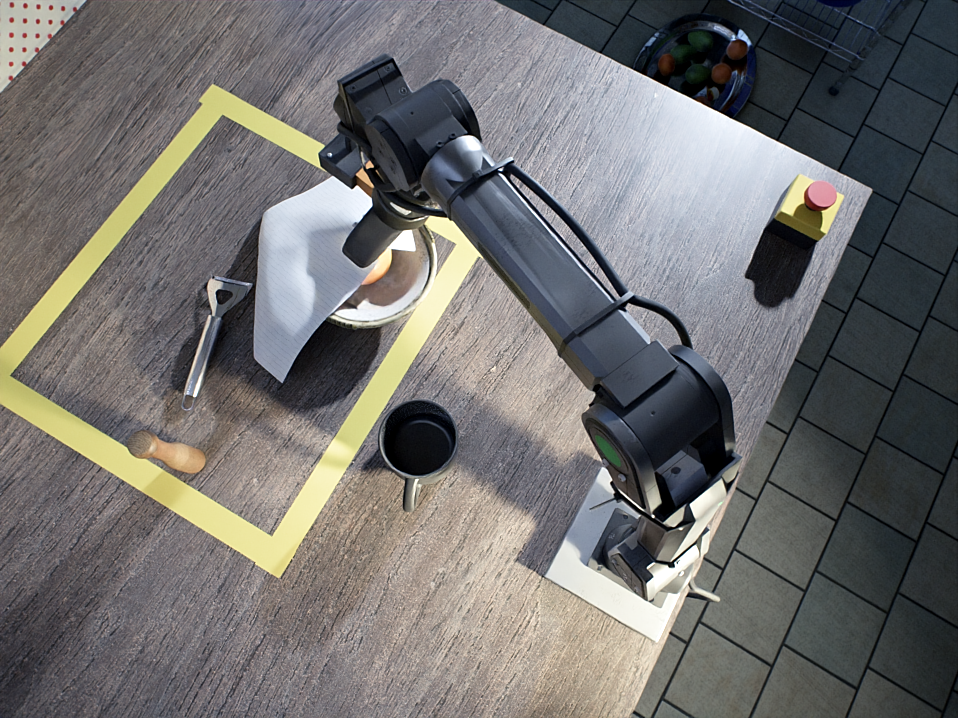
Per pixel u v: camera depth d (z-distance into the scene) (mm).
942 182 2032
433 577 806
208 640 777
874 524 1747
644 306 466
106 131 948
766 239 945
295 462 835
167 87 971
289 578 799
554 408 867
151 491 819
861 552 1727
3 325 867
